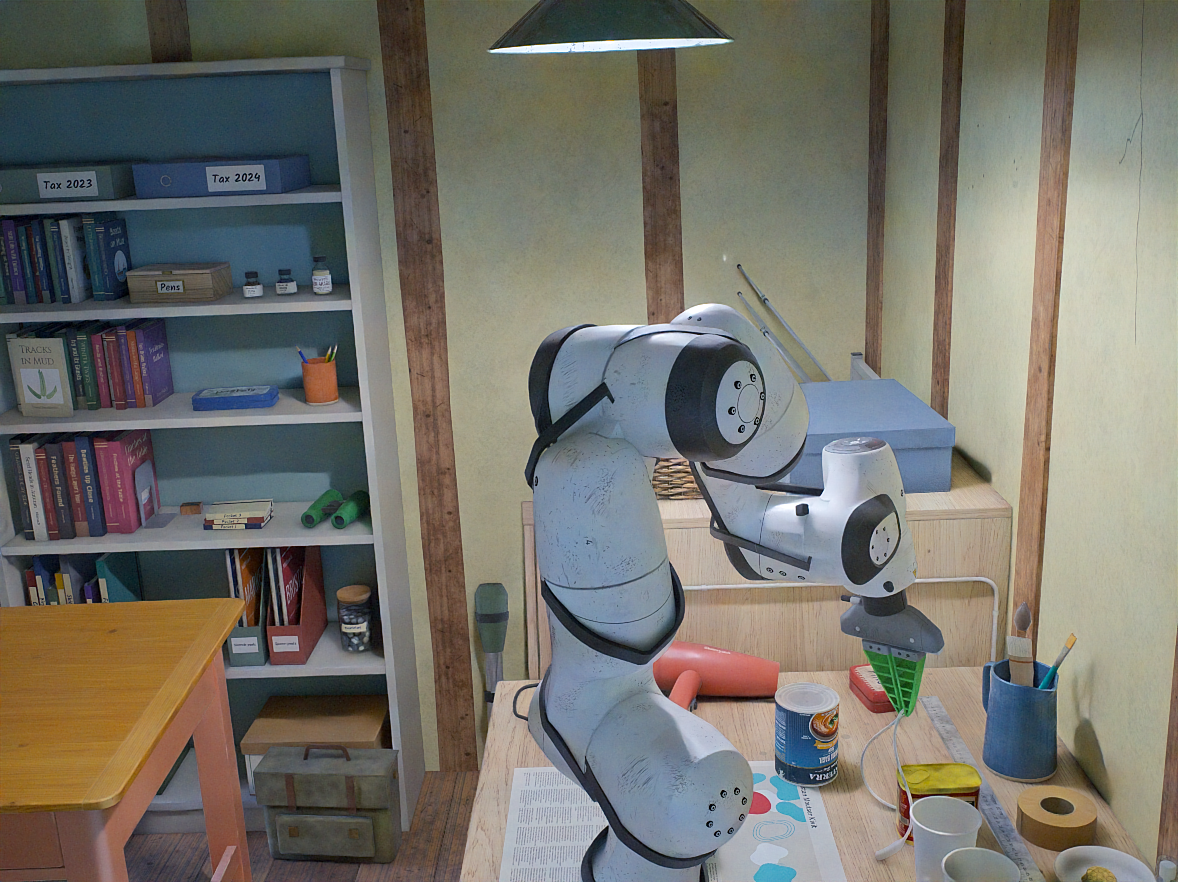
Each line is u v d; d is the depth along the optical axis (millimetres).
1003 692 1656
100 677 2347
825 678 1986
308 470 3168
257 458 3161
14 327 3049
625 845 1055
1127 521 1528
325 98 2918
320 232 3003
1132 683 1530
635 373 1002
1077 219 1657
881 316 2892
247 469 3169
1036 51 1793
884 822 1591
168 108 2929
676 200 2974
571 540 988
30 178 2729
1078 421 1679
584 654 1023
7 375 3005
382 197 2990
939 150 2339
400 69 2901
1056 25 1688
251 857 3050
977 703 1886
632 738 1048
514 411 3130
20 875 2017
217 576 3250
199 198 2712
